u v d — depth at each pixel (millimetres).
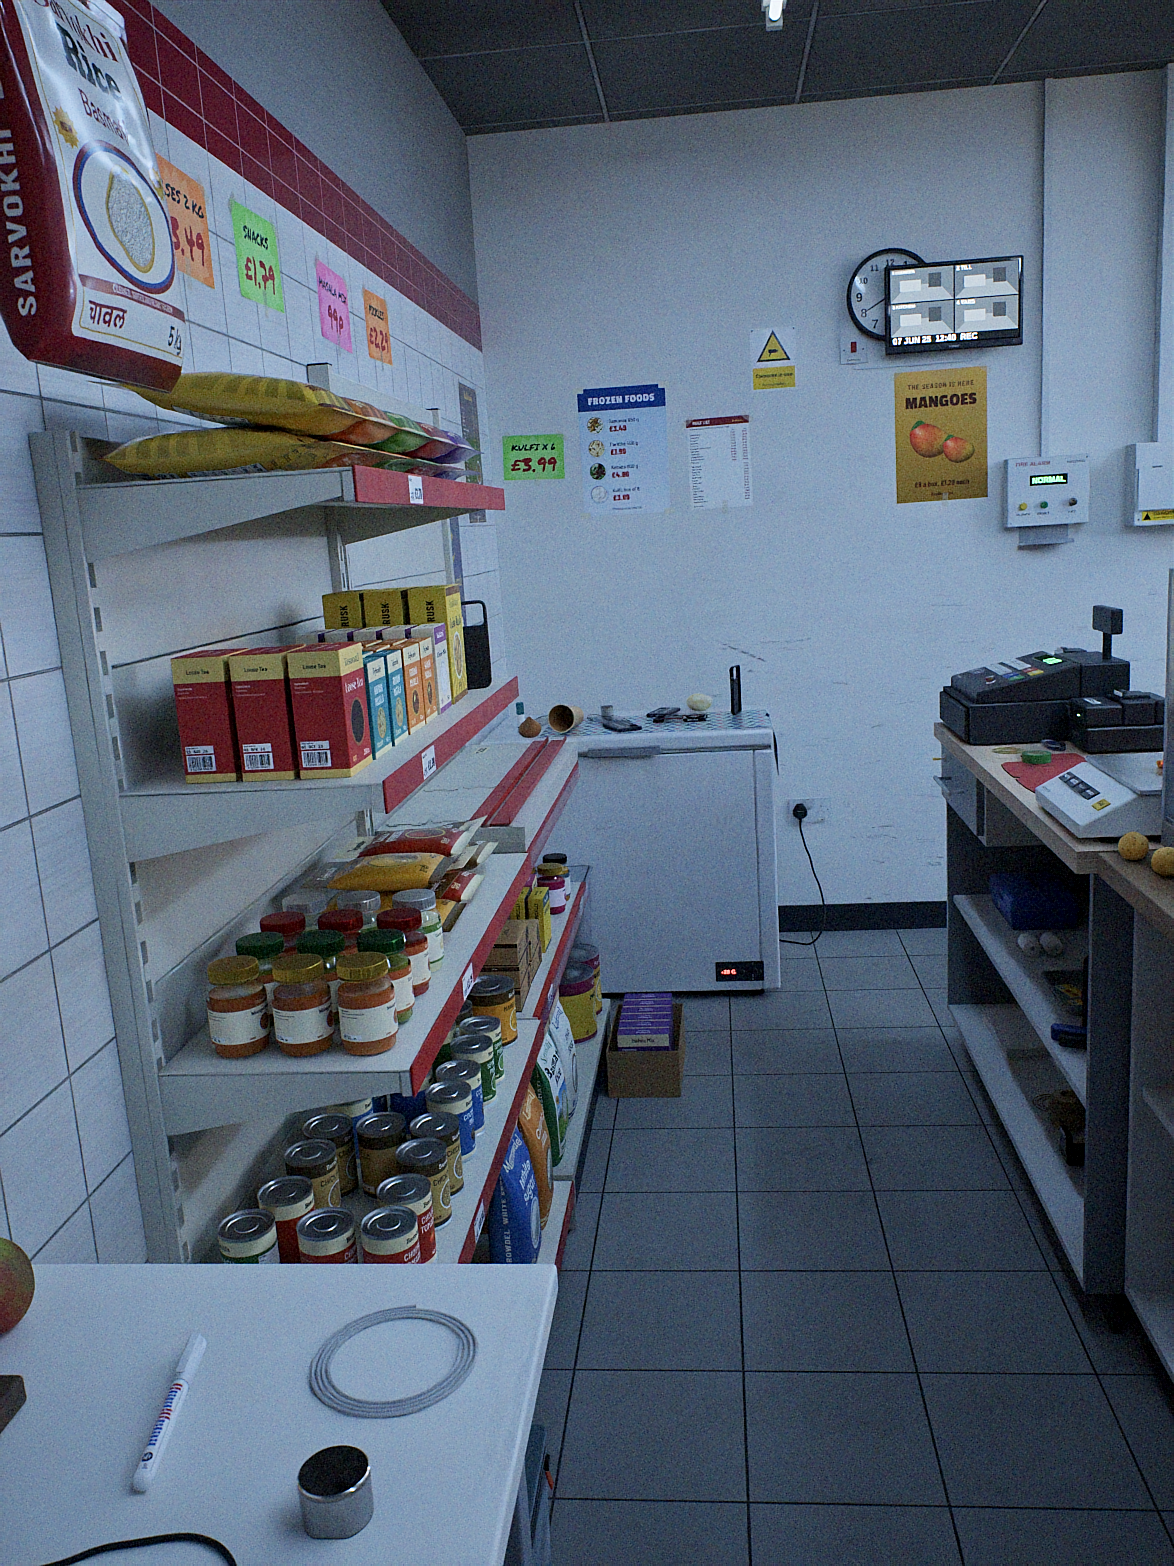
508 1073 2276
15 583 1331
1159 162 3873
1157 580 4124
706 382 4133
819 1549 1799
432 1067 2216
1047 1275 2402
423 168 3397
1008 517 4071
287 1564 708
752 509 4201
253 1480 774
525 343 4162
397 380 3014
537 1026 2484
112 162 1083
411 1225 1593
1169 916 1709
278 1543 723
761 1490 1915
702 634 4302
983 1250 2495
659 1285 2447
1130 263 3939
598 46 3366
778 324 4075
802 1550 1799
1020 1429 2007
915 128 3919
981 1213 2626
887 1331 2267
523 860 2394
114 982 1491
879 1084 3246
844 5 3196
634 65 3521
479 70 3486
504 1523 734
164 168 1744
